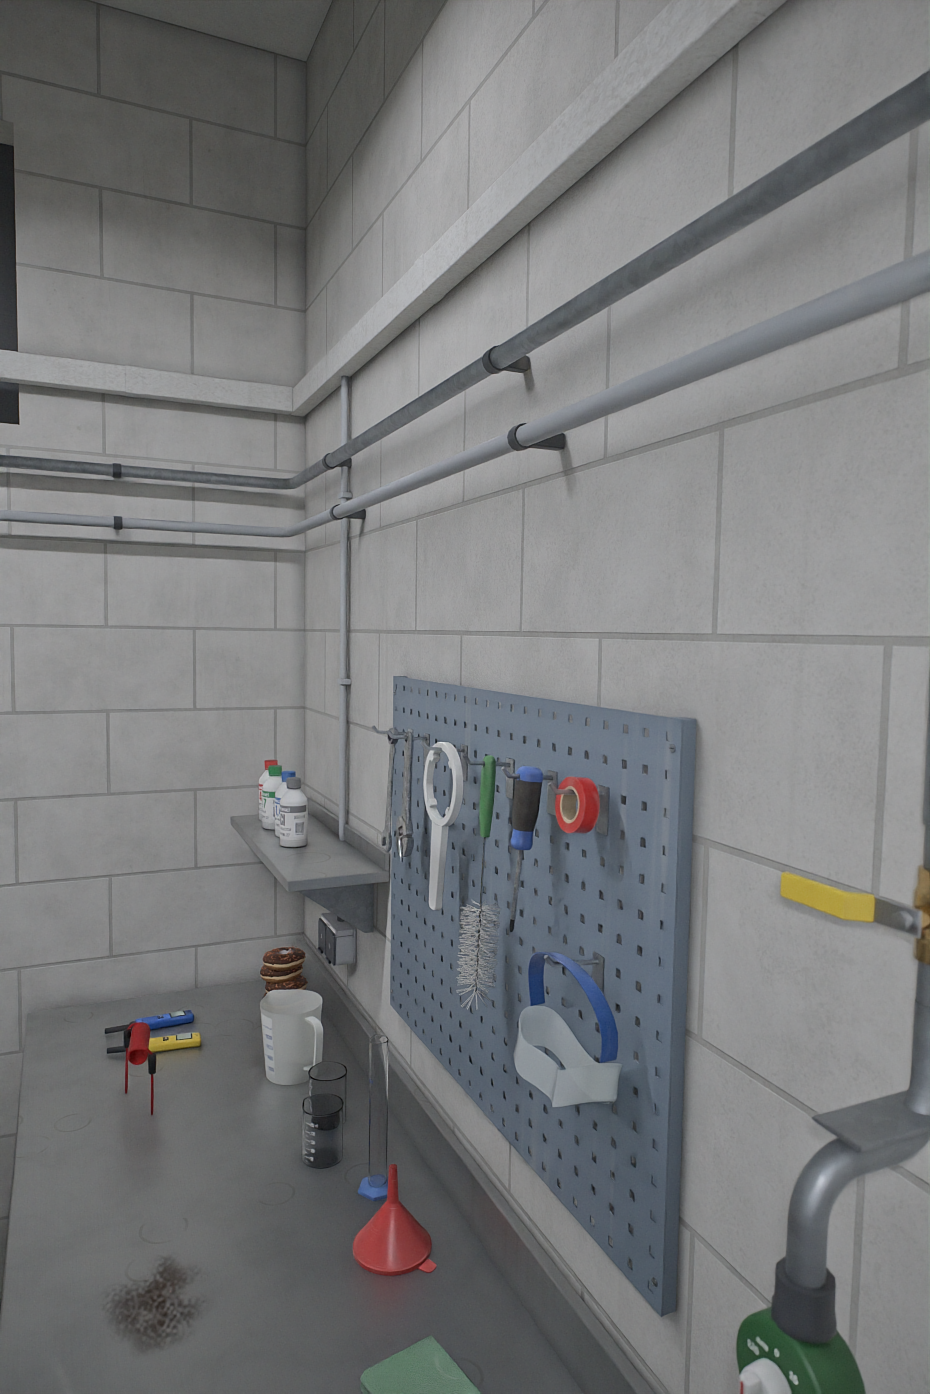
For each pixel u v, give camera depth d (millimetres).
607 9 1010
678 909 894
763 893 807
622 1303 1025
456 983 1397
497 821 1255
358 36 1830
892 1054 683
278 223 2212
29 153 1981
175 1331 1151
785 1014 785
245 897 2303
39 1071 1815
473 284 1346
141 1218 1369
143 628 2152
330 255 2041
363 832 1885
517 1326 1168
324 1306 1197
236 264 2178
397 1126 1635
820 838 745
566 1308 1097
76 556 2080
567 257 1098
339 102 1958
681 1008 905
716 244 850
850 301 623
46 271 2012
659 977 917
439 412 1473
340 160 1958
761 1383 552
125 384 2059
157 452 2136
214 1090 1752
